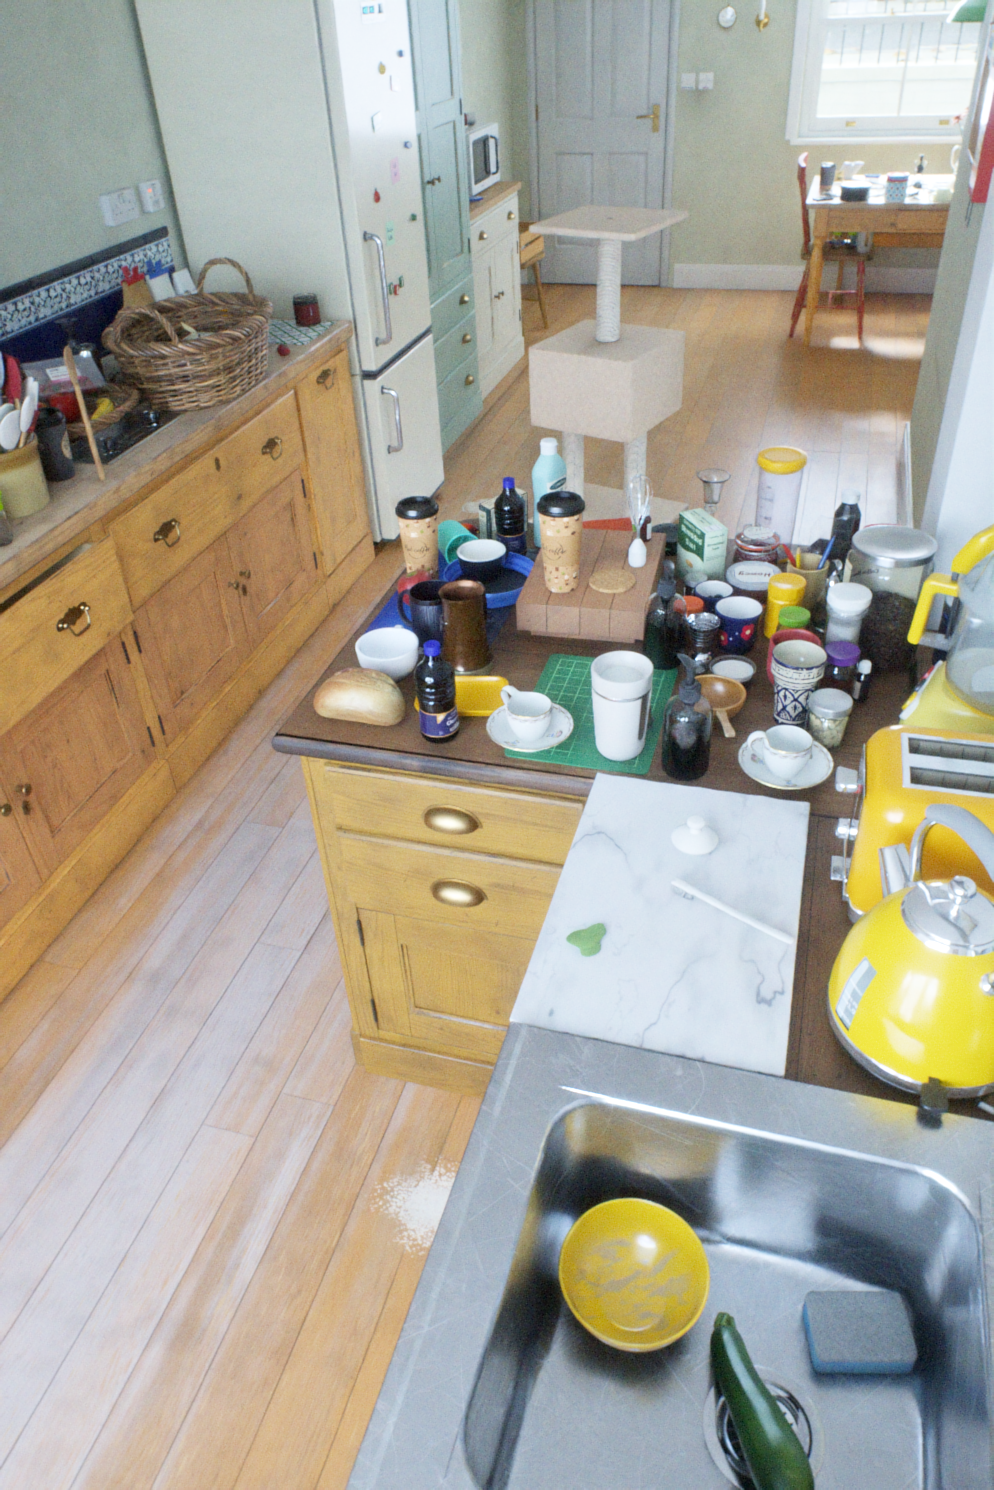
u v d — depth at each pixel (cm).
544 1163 103.2
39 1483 160.8
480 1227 96.4
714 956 122.5
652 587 186.2
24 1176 202.7
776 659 156.6
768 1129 103.1
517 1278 96.5
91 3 312.0
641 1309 107.5
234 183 348.6
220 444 292.6
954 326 334.2
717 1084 107.4
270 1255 187.9
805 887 134.3
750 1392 96.2
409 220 384.2
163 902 261.5
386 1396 85.0
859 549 164.3
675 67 651.1
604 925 127.2
